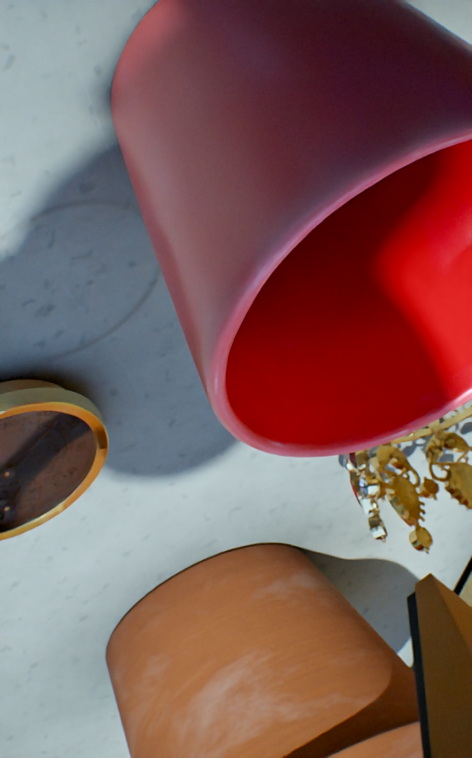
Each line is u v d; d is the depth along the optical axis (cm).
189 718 53.5
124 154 35.6
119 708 58.2
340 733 51.1
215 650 54.5
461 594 73.1
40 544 51.2
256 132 30.2
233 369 34.4
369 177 28.2
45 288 41.0
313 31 31.4
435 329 37.4
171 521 54.3
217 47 32.3
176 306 32.7
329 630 55.4
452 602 15.3
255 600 55.9
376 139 28.5
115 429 48.0
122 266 41.8
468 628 14.9
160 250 33.1
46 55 34.5
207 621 55.5
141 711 55.7
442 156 37.6
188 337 32.0
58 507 47.1
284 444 34.5
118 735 67.2
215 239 30.2
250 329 36.5
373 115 29.0
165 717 54.4
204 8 33.3
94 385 45.6
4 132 35.7
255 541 58.7
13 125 35.7
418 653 14.9
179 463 51.4
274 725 51.7
